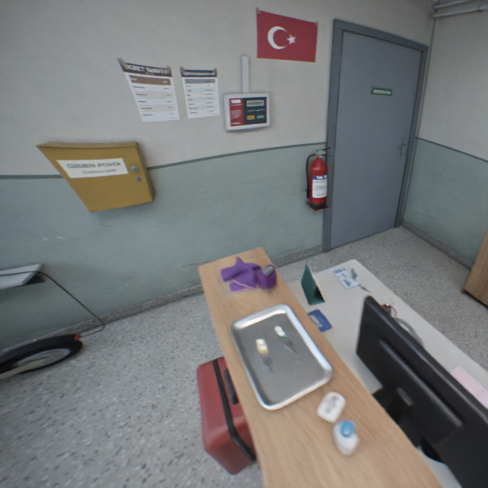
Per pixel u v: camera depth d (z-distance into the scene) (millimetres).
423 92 2480
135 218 1403
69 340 1293
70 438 1087
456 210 2587
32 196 1111
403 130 2552
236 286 810
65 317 1411
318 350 627
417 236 3105
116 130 1161
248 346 622
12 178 1062
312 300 1121
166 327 1597
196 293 1931
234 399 846
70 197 1174
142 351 1417
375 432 466
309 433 453
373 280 1279
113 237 1365
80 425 1119
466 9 1791
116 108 1125
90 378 1275
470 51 1936
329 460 415
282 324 706
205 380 908
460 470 478
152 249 1556
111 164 1125
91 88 1055
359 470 406
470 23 1850
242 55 1369
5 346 1341
